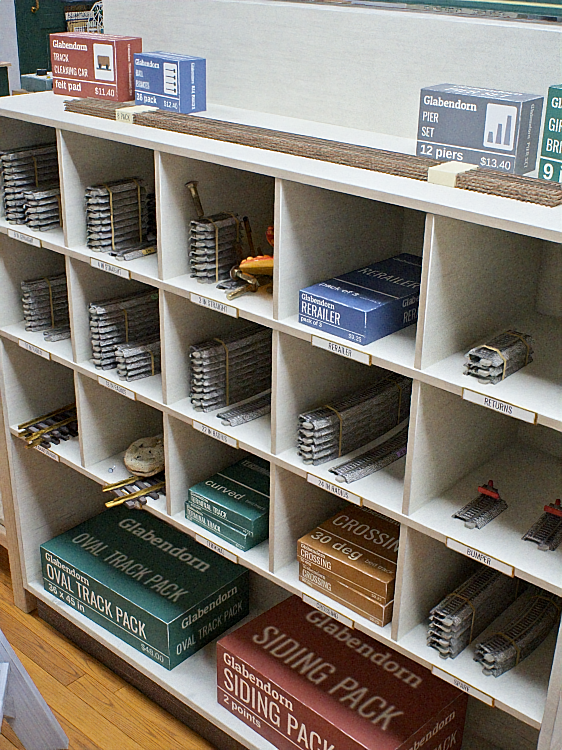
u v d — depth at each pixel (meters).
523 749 1.731
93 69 1.756
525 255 1.375
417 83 1.466
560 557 1.256
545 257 1.411
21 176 1.786
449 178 1.221
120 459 1.905
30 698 1.825
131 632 1.984
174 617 1.906
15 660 1.790
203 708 1.847
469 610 1.398
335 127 1.575
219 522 1.654
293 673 1.725
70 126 1.578
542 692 1.339
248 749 1.837
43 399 2.068
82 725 1.959
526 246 1.369
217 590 1.988
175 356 1.612
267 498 1.659
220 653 1.801
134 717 1.983
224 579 2.021
